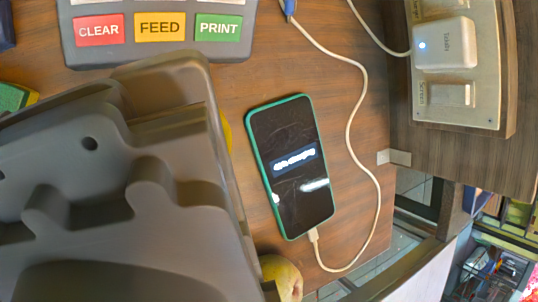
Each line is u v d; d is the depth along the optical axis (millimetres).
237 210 72
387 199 357
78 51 131
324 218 290
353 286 882
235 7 160
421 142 282
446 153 252
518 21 141
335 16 254
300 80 251
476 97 173
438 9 175
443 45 163
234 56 186
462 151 232
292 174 257
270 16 222
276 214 260
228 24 164
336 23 256
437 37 166
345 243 334
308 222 280
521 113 163
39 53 140
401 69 282
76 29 120
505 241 2190
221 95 218
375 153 323
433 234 485
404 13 217
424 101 225
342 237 328
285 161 249
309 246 303
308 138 257
